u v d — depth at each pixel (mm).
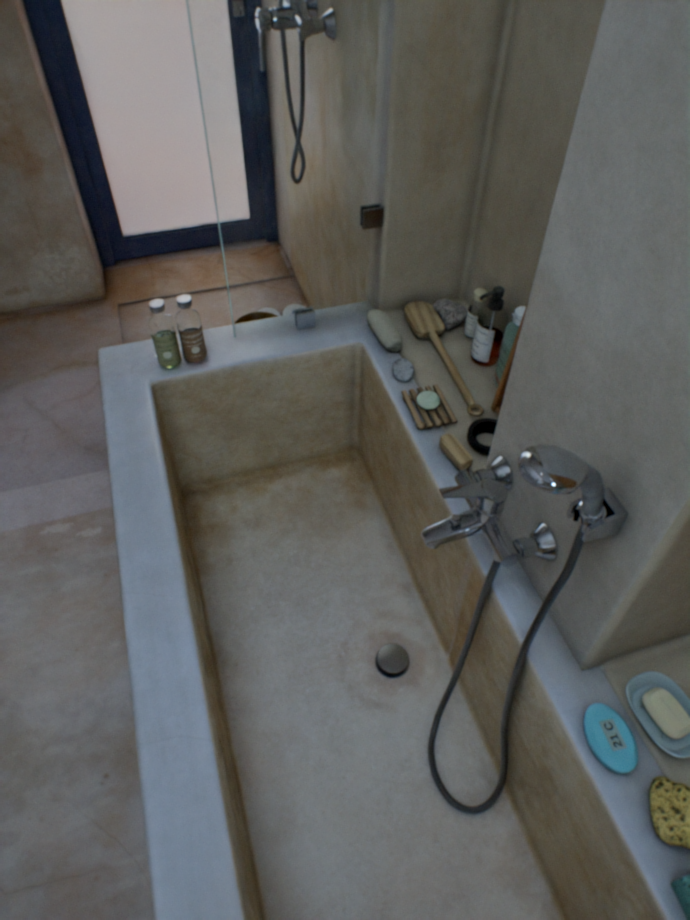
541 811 1137
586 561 950
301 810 1255
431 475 1309
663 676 1007
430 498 1343
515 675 1081
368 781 1291
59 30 2012
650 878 849
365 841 1221
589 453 882
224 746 1169
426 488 1354
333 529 1693
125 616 1093
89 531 1767
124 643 1553
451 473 1305
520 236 1360
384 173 1389
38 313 2371
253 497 1761
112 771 1364
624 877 901
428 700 1399
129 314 2389
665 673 1033
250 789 1279
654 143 654
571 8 1063
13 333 2293
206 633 1422
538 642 1066
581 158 765
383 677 1432
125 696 1469
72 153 2247
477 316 1530
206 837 875
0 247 2182
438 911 1150
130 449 1339
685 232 641
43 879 1236
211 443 1677
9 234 2161
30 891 1223
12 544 1736
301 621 1519
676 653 1055
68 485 1845
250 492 1772
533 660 1046
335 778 1294
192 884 839
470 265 1605
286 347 1563
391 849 1213
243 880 924
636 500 807
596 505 808
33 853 1264
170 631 1072
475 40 1240
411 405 1411
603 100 710
